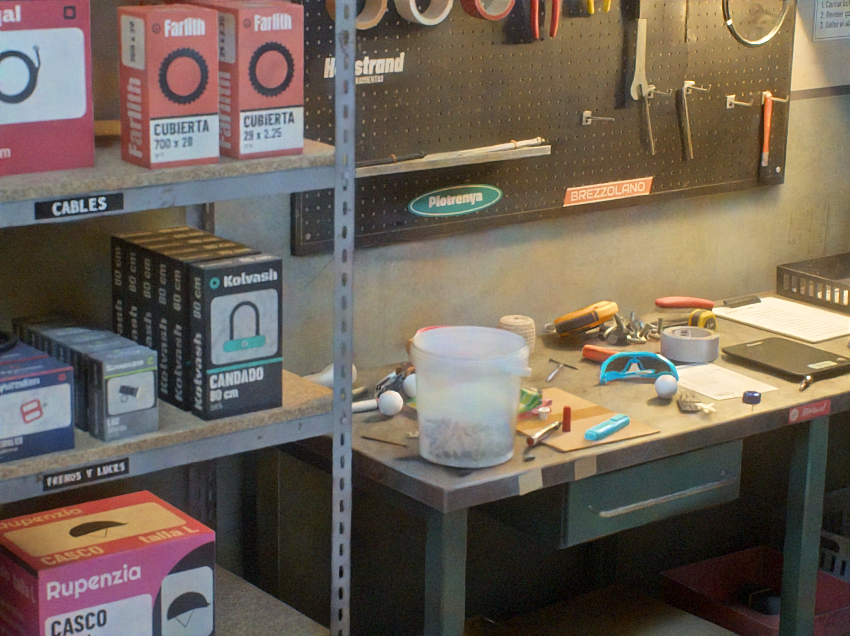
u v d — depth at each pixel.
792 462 3.712
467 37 3.732
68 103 2.850
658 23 4.028
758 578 4.342
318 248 3.625
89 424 2.961
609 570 4.213
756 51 4.223
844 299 4.331
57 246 3.316
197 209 3.452
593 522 3.351
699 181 4.203
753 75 4.234
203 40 2.887
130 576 3.152
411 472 3.193
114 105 3.324
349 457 3.202
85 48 2.847
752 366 3.829
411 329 3.827
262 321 3.061
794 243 4.462
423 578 3.989
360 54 3.587
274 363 3.093
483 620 3.808
